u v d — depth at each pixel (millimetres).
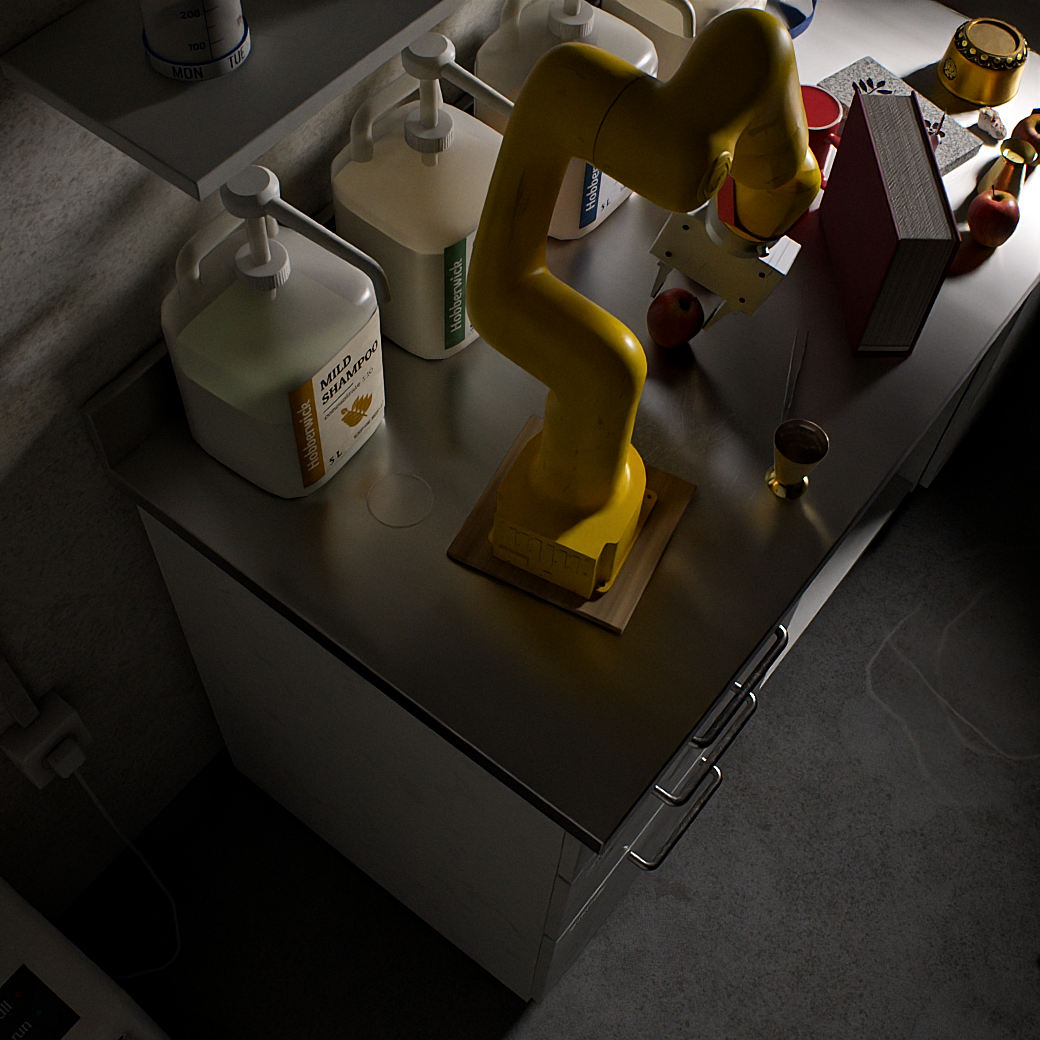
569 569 1256
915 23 1791
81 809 1752
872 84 1685
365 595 1283
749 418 1419
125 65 959
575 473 1197
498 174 1048
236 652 1549
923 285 1383
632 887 2061
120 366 1294
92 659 1562
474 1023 1941
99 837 1845
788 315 1498
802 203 1181
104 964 1954
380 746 1435
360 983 1962
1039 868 2109
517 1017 1949
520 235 1086
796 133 1060
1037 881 2097
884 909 2062
